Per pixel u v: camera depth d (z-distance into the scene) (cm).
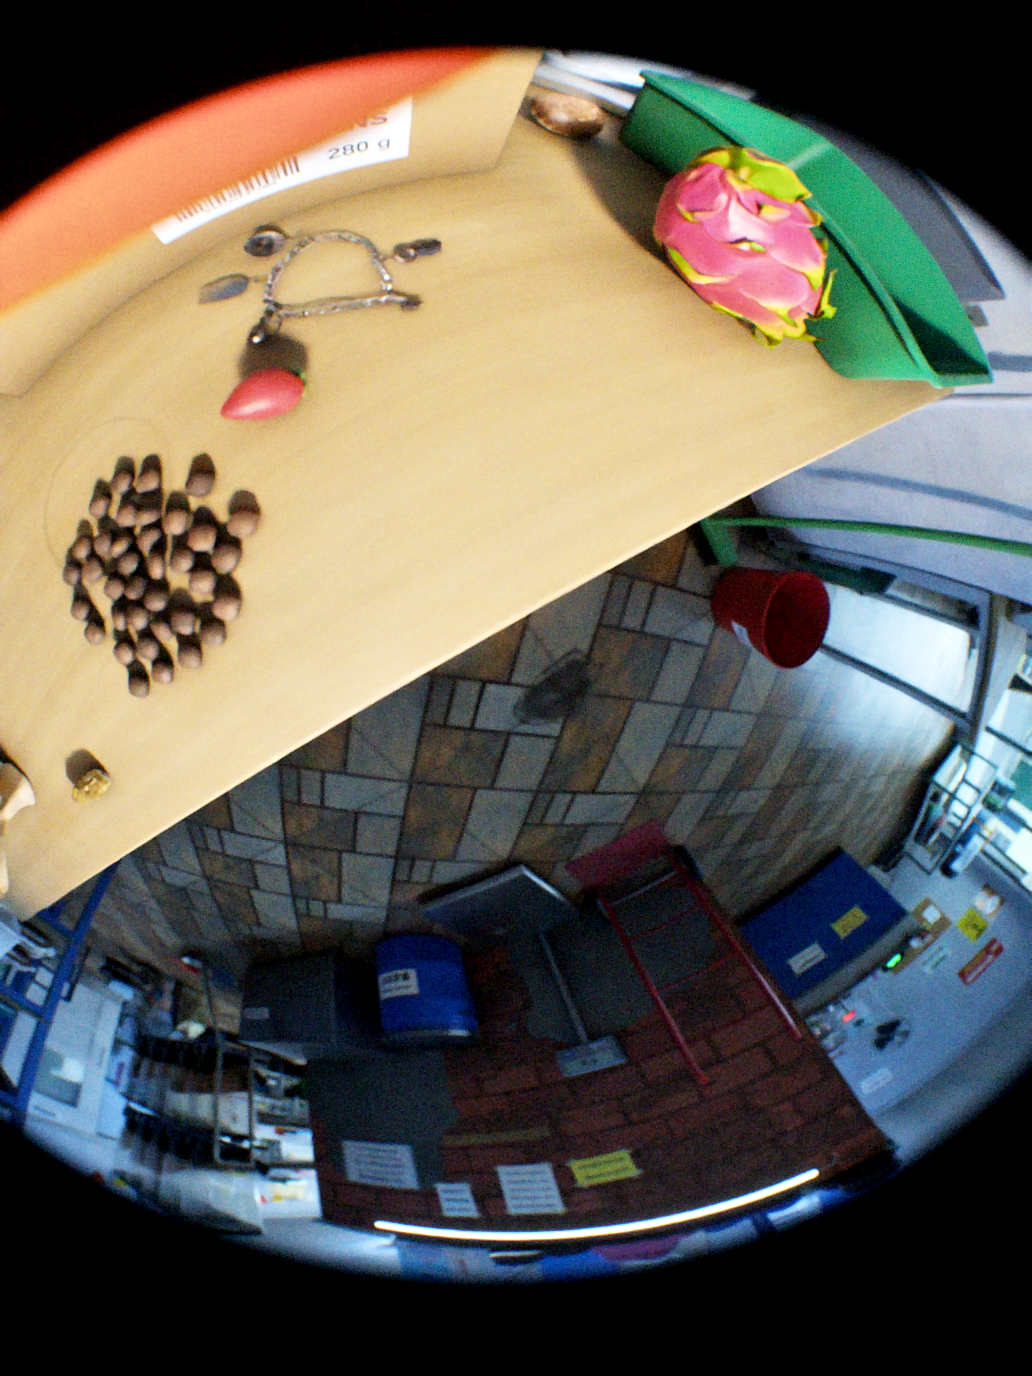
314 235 7.7
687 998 98.6
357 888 135.1
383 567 14.9
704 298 10.7
